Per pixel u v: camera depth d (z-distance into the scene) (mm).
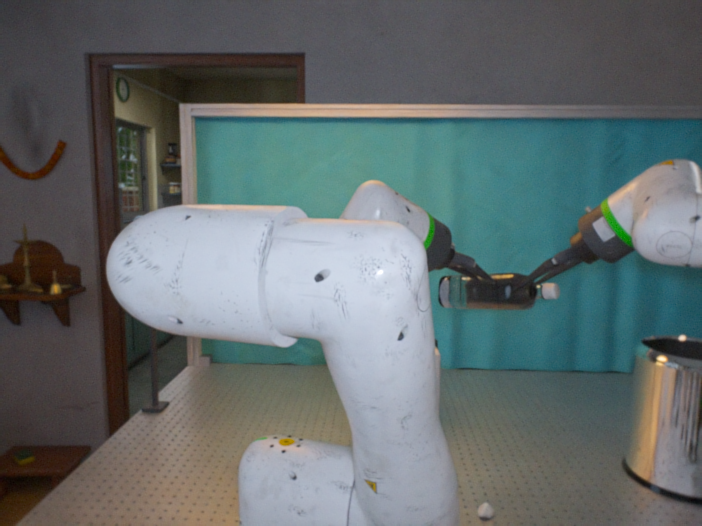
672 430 1123
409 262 402
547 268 974
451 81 2452
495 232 1883
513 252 1894
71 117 2551
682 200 742
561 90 2436
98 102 2575
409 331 428
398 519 592
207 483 1172
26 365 2730
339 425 1469
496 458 1295
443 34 2426
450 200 1869
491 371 1924
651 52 2398
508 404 1626
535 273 999
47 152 2579
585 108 1764
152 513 1062
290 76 6897
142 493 1131
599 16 2387
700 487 1108
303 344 1962
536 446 1360
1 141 2581
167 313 453
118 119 5542
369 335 416
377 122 1858
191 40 2479
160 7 2465
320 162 1881
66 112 2549
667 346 1292
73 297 2671
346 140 1862
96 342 2697
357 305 402
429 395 502
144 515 1055
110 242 2697
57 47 2510
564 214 1861
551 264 967
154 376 1547
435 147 1858
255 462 725
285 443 748
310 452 726
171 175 6747
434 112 1788
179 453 1304
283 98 7127
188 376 1841
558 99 2442
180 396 1663
